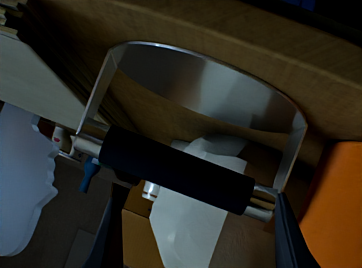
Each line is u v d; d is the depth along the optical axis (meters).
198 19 0.233
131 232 1.222
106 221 0.166
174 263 0.440
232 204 0.317
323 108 0.276
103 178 2.923
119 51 0.315
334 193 0.306
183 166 0.317
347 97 0.242
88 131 0.318
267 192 0.320
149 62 0.315
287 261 0.157
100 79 0.320
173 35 0.254
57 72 0.344
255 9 0.233
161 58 0.296
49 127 1.067
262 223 0.422
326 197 0.311
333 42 0.228
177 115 0.473
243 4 0.234
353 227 0.285
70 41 0.344
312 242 0.303
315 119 0.305
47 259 2.843
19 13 0.267
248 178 0.324
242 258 0.420
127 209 1.276
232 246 0.415
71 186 2.923
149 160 0.316
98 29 0.291
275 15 0.232
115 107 0.540
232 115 0.375
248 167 0.425
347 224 0.288
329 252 0.288
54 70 0.337
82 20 0.284
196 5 0.234
